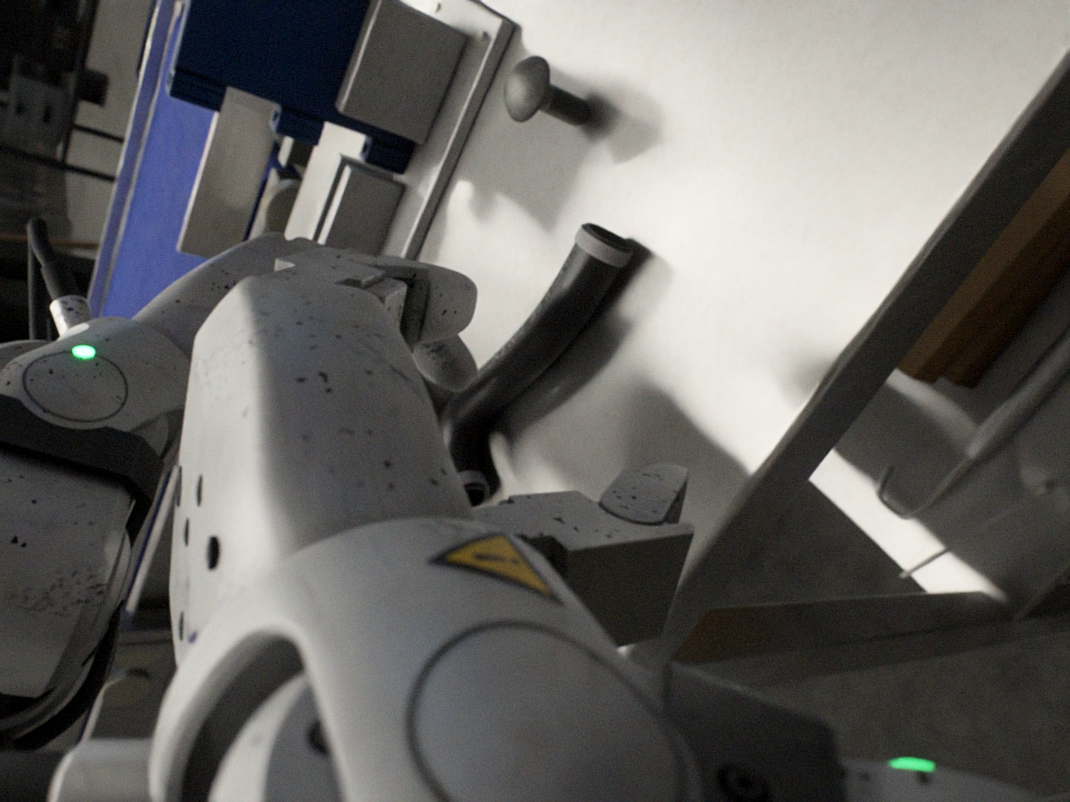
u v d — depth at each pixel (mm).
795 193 289
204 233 776
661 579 158
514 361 377
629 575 152
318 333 133
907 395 829
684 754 74
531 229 418
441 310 228
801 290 282
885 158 263
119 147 7039
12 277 6355
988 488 756
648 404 335
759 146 304
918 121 255
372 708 71
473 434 418
